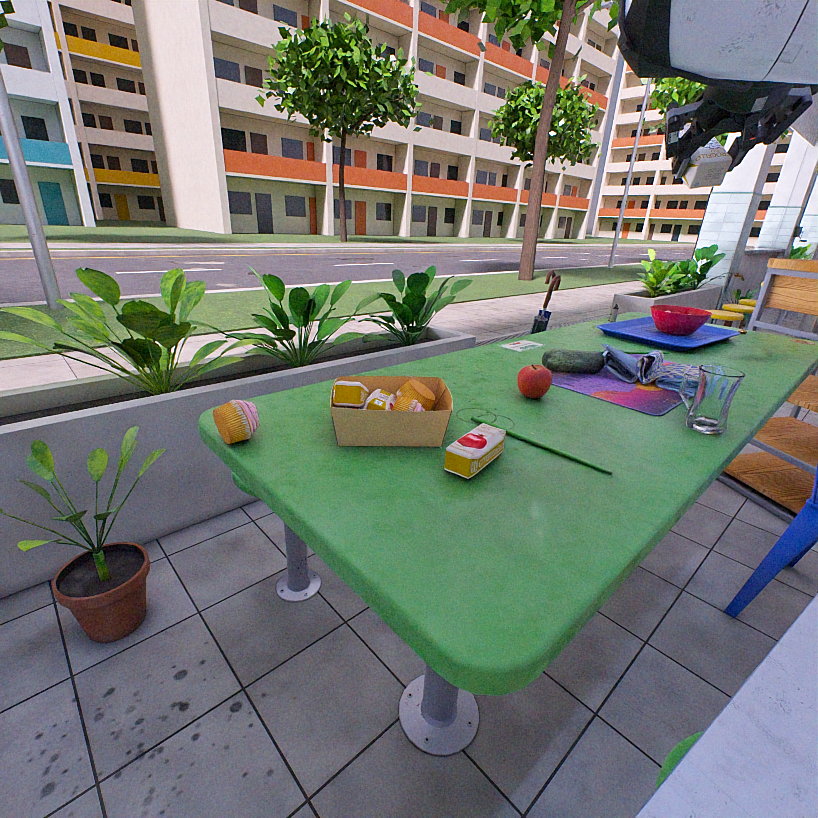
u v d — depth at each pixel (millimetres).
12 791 871
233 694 1065
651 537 498
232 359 1675
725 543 1666
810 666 488
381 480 577
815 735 421
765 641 1270
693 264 4820
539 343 1288
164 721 1002
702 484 612
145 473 1455
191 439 1523
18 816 836
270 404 792
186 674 1106
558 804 890
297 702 1054
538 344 1277
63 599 1072
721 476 2076
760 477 2005
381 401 669
